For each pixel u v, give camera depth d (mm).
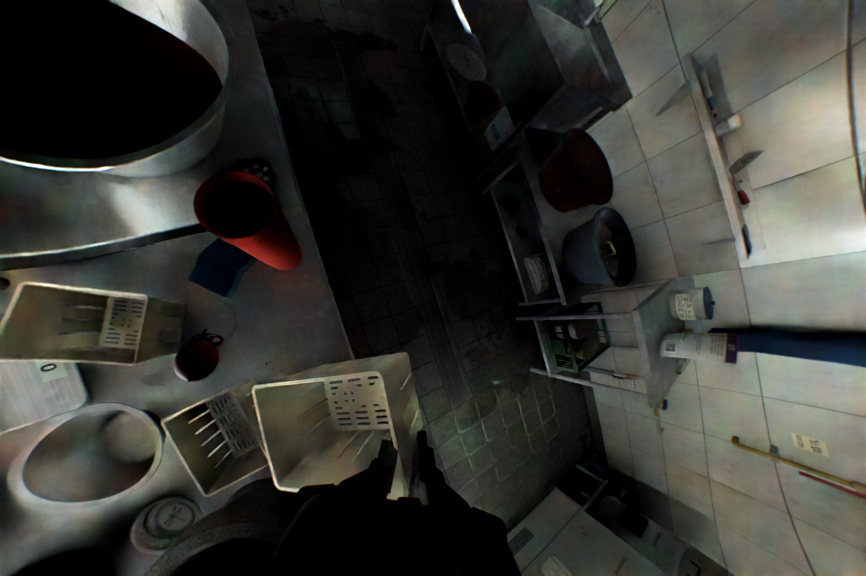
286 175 384
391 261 1326
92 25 246
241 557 271
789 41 649
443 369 1471
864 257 644
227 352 329
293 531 65
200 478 242
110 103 246
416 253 1397
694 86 713
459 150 1613
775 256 769
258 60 374
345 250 1225
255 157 362
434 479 114
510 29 916
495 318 1599
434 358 1382
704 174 884
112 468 246
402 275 1346
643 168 1099
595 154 1199
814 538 901
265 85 377
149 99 263
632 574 973
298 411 199
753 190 771
